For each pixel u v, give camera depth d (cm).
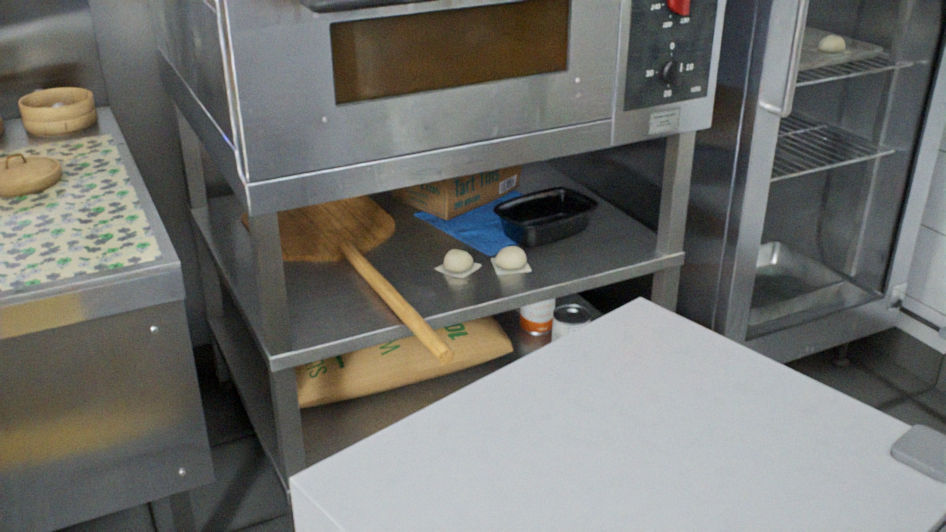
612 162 230.6
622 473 80.8
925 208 228.3
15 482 134.5
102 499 142.3
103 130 178.3
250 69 132.2
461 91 149.0
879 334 249.2
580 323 202.4
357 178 147.5
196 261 228.2
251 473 209.1
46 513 139.0
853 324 224.2
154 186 215.6
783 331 213.0
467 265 184.0
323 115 140.2
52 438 134.2
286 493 171.6
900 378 240.2
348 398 192.9
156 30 194.3
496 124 154.6
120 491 143.1
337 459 82.8
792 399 90.3
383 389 195.7
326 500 78.0
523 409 89.1
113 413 136.8
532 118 157.3
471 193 208.0
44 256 130.7
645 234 199.3
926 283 232.8
